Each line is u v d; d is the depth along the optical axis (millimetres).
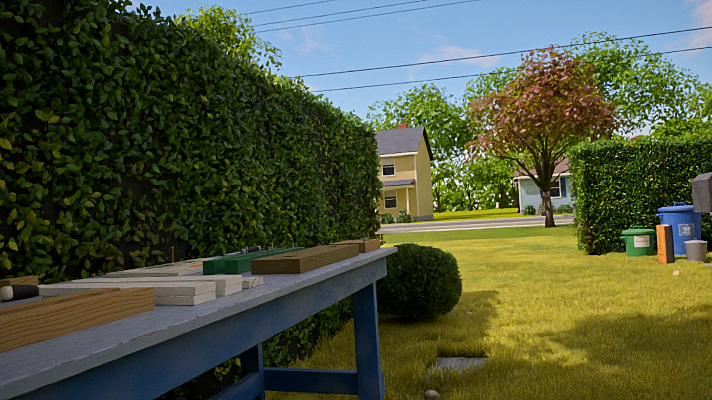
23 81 1406
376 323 1962
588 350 2789
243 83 2576
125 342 617
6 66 1329
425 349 2988
